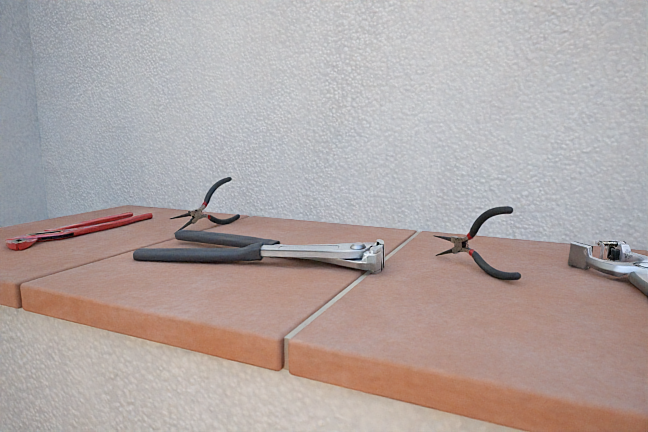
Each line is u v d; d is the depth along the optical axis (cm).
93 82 99.5
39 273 52.0
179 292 45.9
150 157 96.3
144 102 94.6
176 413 44.4
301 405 38.3
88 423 50.3
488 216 50.5
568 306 42.4
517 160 67.6
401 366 32.1
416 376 31.7
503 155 68.3
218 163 89.6
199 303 43.0
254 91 83.9
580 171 64.5
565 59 63.2
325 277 50.7
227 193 89.8
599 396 28.0
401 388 32.3
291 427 39.0
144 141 96.3
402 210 75.8
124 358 46.3
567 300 43.9
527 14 64.3
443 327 37.8
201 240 63.0
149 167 96.9
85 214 88.6
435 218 73.7
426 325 38.2
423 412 33.9
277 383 38.9
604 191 63.6
